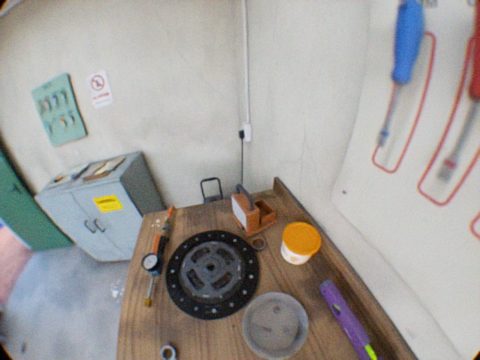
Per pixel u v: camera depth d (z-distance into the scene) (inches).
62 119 25.07
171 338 8.15
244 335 8.14
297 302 10.17
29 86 15.92
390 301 6.56
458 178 2.86
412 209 5.26
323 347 7.07
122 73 27.98
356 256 10.69
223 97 40.65
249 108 33.53
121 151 39.23
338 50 8.42
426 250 4.24
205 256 15.27
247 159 44.65
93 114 30.24
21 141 21.12
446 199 3.44
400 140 5.56
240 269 13.93
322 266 13.93
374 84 6.10
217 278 13.06
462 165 2.64
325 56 9.89
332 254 13.05
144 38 25.05
